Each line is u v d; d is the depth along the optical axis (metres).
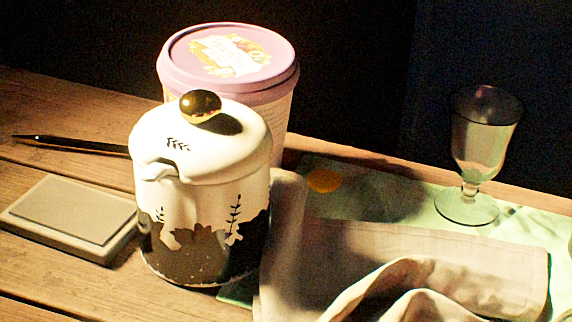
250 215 0.662
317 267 0.703
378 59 2.686
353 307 0.623
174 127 0.645
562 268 0.724
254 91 0.711
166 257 0.670
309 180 0.786
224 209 0.644
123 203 0.737
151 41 1.952
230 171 0.627
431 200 0.788
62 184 0.753
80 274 0.687
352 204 0.777
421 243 0.737
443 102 1.731
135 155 0.641
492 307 0.661
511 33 1.585
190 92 0.646
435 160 1.802
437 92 1.730
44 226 0.711
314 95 2.648
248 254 0.680
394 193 0.794
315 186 0.779
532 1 1.536
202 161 0.624
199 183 0.624
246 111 0.672
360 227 0.750
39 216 0.717
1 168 0.791
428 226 0.758
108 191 0.773
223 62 0.736
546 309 0.684
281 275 0.668
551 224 0.771
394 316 0.623
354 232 0.744
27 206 0.727
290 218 0.697
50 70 2.345
